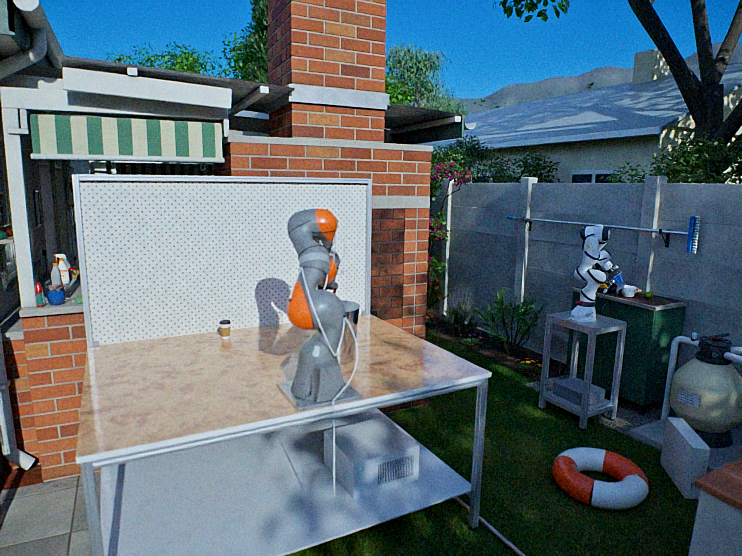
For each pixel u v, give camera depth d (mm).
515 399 4197
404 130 4322
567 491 2831
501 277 5973
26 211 2706
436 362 2562
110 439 1727
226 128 3080
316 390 2030
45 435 2883
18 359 2964
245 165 3146
